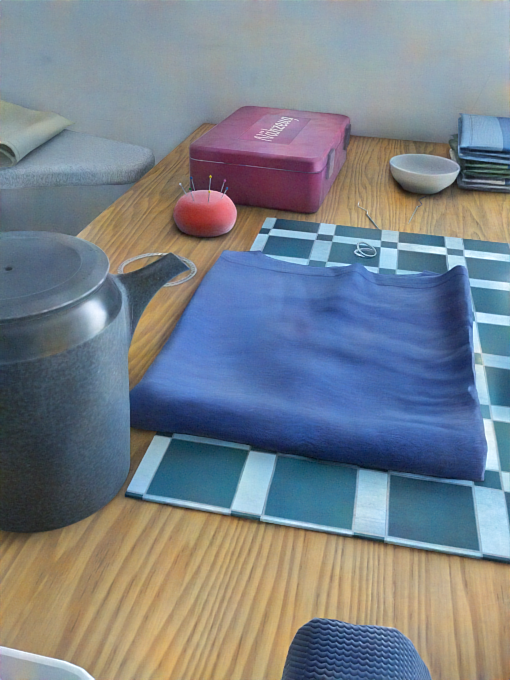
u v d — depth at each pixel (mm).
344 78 969
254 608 295
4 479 304
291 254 618
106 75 1037
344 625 231
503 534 334
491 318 525
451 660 276
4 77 1073
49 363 277
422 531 334
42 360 274
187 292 551
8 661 247
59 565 312
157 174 814
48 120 943
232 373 432
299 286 539
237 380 425
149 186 775
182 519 339
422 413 397
